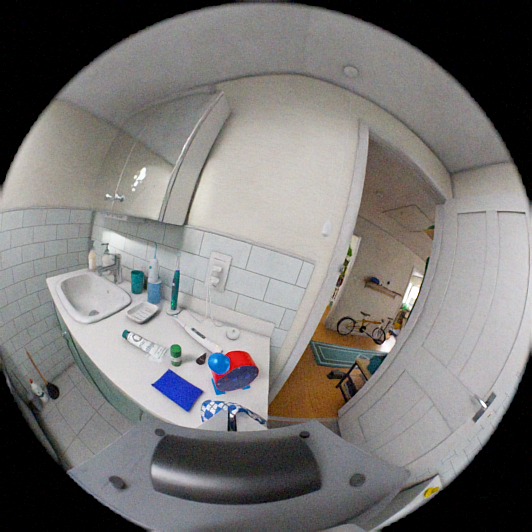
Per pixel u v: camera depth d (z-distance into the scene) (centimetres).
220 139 42.7
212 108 28.2
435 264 51.5
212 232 51.1
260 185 47.3
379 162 81.0
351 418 68.6
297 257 51.4
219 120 36.2
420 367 41.0
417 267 234.3
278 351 61.1
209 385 28.8
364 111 31.3
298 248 51.8
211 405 11.7
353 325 253.0
